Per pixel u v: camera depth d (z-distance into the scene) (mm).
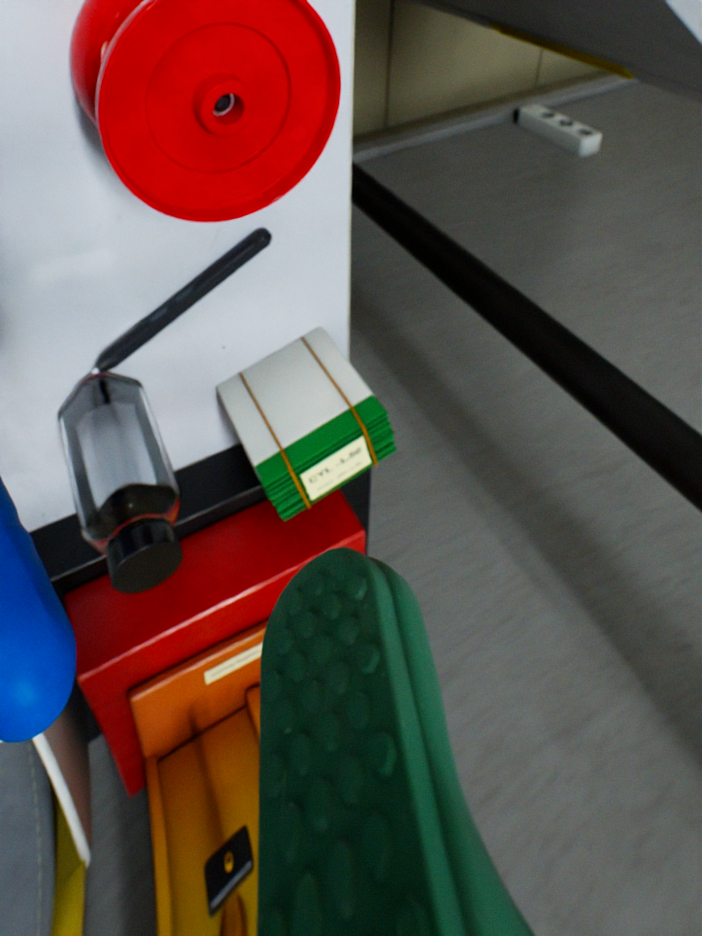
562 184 1226
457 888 54
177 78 248
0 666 133
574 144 1323
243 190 283
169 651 381
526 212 1149
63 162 304
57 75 283
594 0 491
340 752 63
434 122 1479
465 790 490
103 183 318
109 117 240
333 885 57
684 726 524
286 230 385
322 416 385
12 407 360
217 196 279
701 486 384
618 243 1055
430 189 1237
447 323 914
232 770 416
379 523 664
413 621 73
